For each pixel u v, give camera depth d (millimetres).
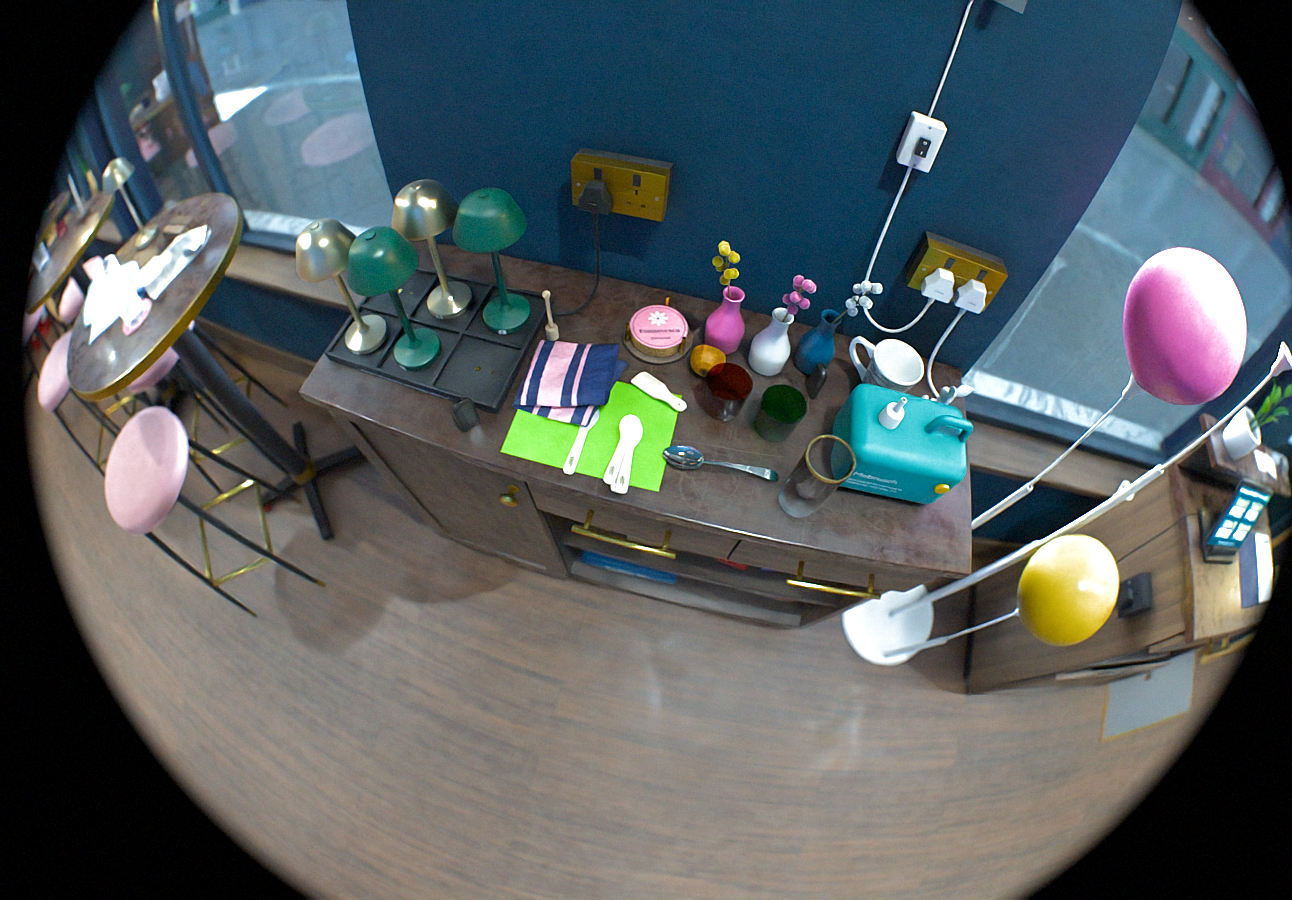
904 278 786
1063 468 1097
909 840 961
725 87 613
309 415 1685
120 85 782
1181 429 972
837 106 592
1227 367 355
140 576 1121
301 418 1673
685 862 953
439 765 1062
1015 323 933
